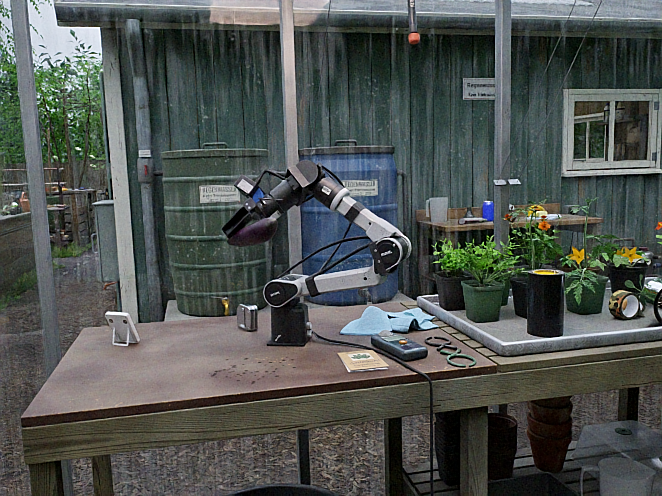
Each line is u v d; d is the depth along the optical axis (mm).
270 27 3352
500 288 1475
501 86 1788
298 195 1316
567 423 1741
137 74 3360
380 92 3790
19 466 2502
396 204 3354
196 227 3019
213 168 2980
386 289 3309
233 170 3012
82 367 1264
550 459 1762
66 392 1120
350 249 3197
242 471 2402
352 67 3731
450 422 1687
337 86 3725
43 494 1055
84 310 5383
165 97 3507
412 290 4014
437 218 3905
